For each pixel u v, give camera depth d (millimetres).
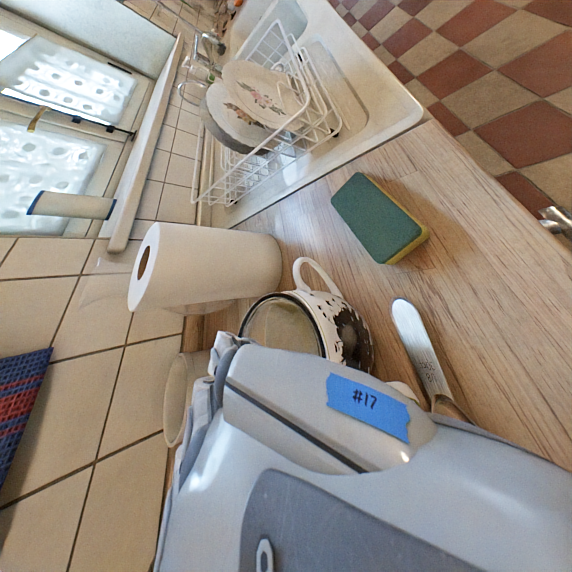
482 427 184
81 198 621
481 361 192
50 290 394
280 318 243
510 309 189
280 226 412
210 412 59
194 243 300
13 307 364
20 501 300
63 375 359
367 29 1588
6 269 378
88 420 353
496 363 187
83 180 751
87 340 390
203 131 850
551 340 173
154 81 1287
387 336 241
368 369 217
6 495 297
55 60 961
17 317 361
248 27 1258
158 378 419
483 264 206
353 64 408
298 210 390
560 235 706
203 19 1465
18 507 298
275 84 478
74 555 305
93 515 323
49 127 813
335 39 475
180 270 273
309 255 343
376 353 244
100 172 830
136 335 428
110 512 332
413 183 266
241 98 382
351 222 276
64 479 323
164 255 268
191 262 284
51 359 360
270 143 424
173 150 708
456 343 204
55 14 1000
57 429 335
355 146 344
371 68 373
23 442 317
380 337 245
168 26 1125
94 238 471
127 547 328
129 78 1140
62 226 669
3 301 361
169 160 680
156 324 454
